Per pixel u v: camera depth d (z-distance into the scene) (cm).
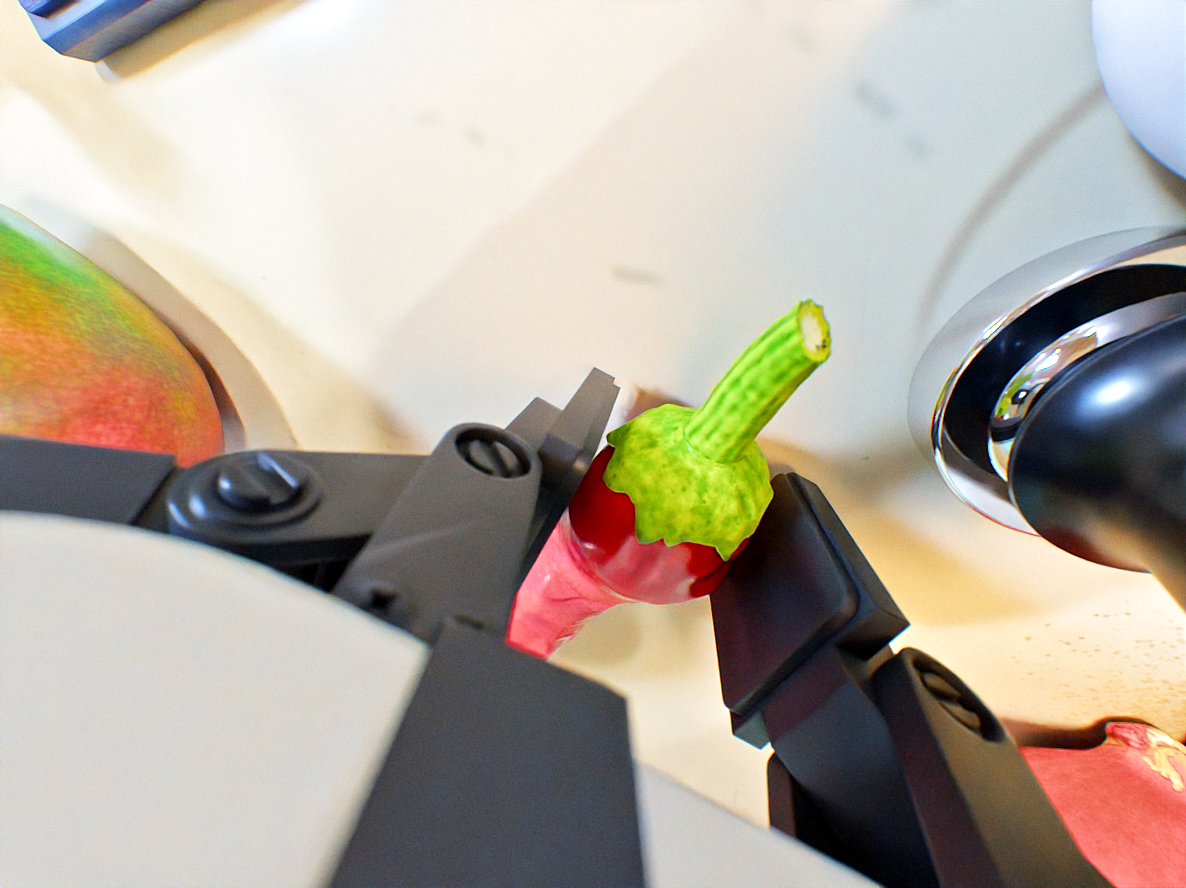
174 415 10.4
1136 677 9.4
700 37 6.7
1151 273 5.5
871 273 7.5
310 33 8.3
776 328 5.1
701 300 8.5
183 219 11.3
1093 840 8.1
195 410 11.1
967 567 9.4
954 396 6.8
